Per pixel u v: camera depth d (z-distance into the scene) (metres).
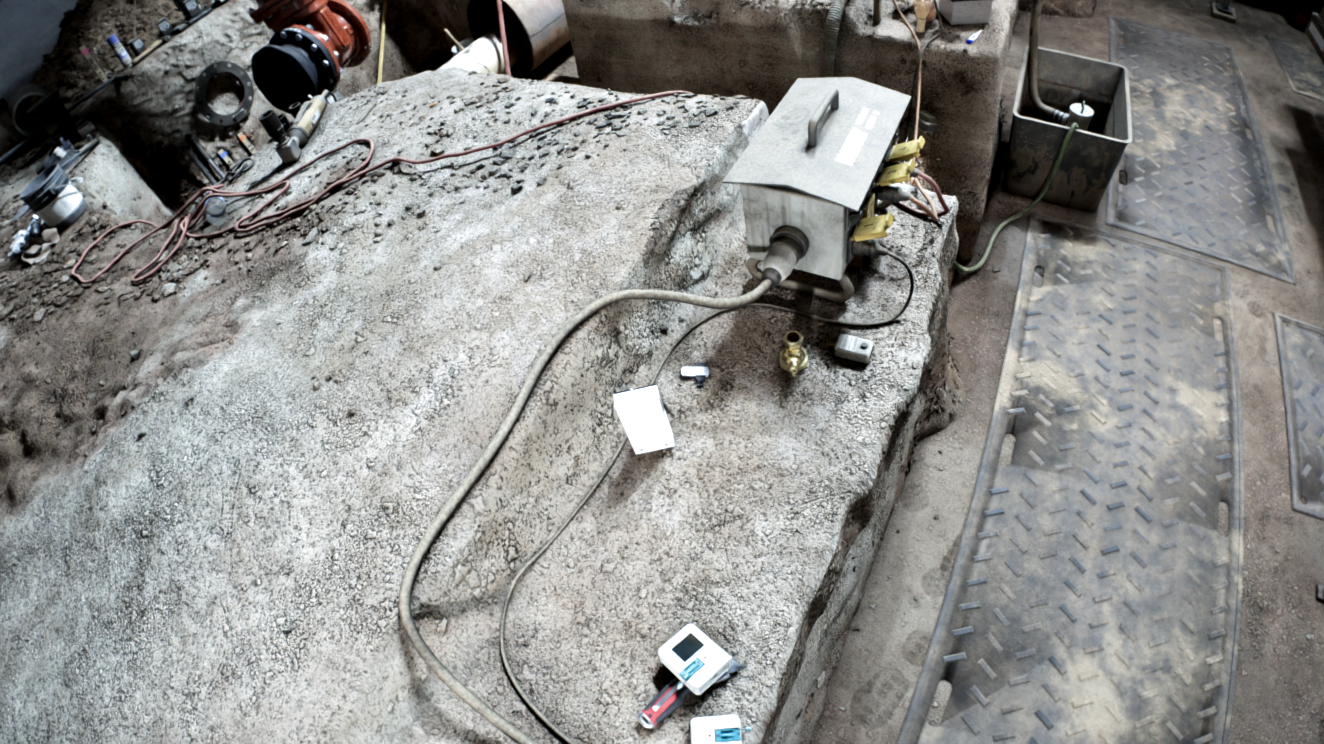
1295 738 1.155
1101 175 2.248
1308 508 1.504
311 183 1.588
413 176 1.485
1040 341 2.070
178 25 3.189
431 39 4.334
